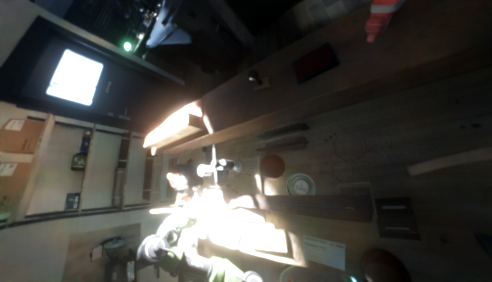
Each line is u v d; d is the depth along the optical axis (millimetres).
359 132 390
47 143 1206
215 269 393
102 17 4407
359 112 398
